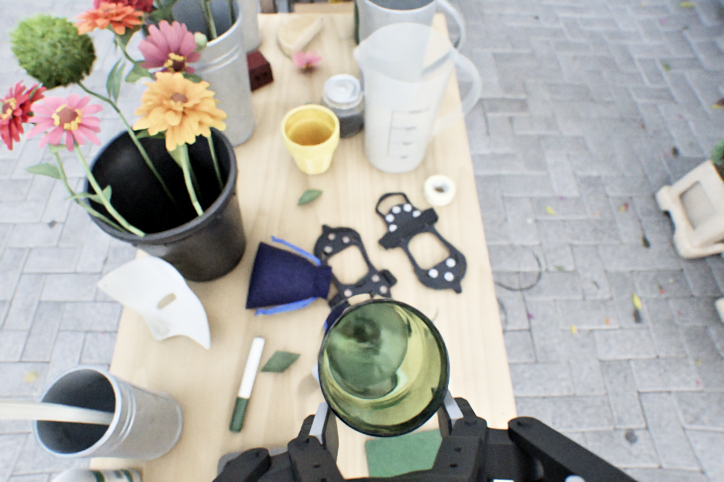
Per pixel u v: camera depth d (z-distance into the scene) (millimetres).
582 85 1975
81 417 442
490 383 629
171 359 643
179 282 595
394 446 581
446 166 817
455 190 791
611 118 1879
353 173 809
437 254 728
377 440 584
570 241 1581
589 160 1762
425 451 578
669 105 1927
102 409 537
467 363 642
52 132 353
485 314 679
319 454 138
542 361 1377
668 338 1407
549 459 125
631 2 2301
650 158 1773
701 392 1326
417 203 777
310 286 659
